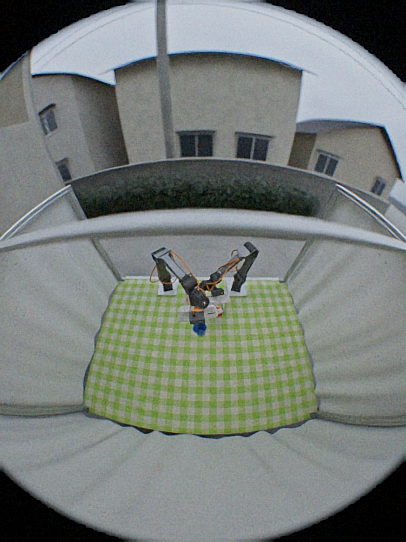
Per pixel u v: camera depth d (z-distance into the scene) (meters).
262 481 0.149
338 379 0.476
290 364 0.730
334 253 0.627
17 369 0.281
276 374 0.703
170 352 0.825
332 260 0.642
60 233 0.173
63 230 0.178
